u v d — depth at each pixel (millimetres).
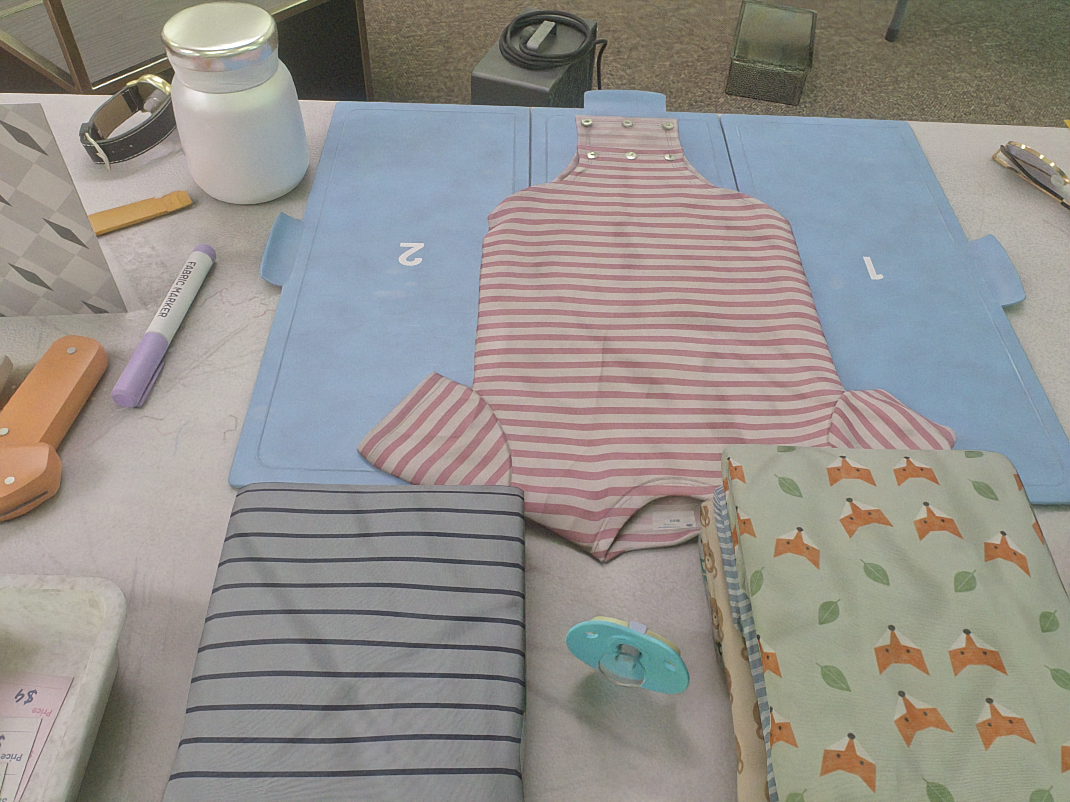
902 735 323
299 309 575
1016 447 519
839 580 365
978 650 347
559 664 426
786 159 710
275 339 556
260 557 412
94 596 395
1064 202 685
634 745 402
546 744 401
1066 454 517
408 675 376
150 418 517
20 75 1509
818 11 2549
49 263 538
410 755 354
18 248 528
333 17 1664
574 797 386
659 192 666
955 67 2359
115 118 701
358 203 651
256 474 487
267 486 442
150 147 681
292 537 419
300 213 650
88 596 395
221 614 393
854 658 343
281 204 656
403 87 2183
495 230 628
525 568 460
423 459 491
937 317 592
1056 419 535
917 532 382
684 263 612
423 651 384
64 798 337
